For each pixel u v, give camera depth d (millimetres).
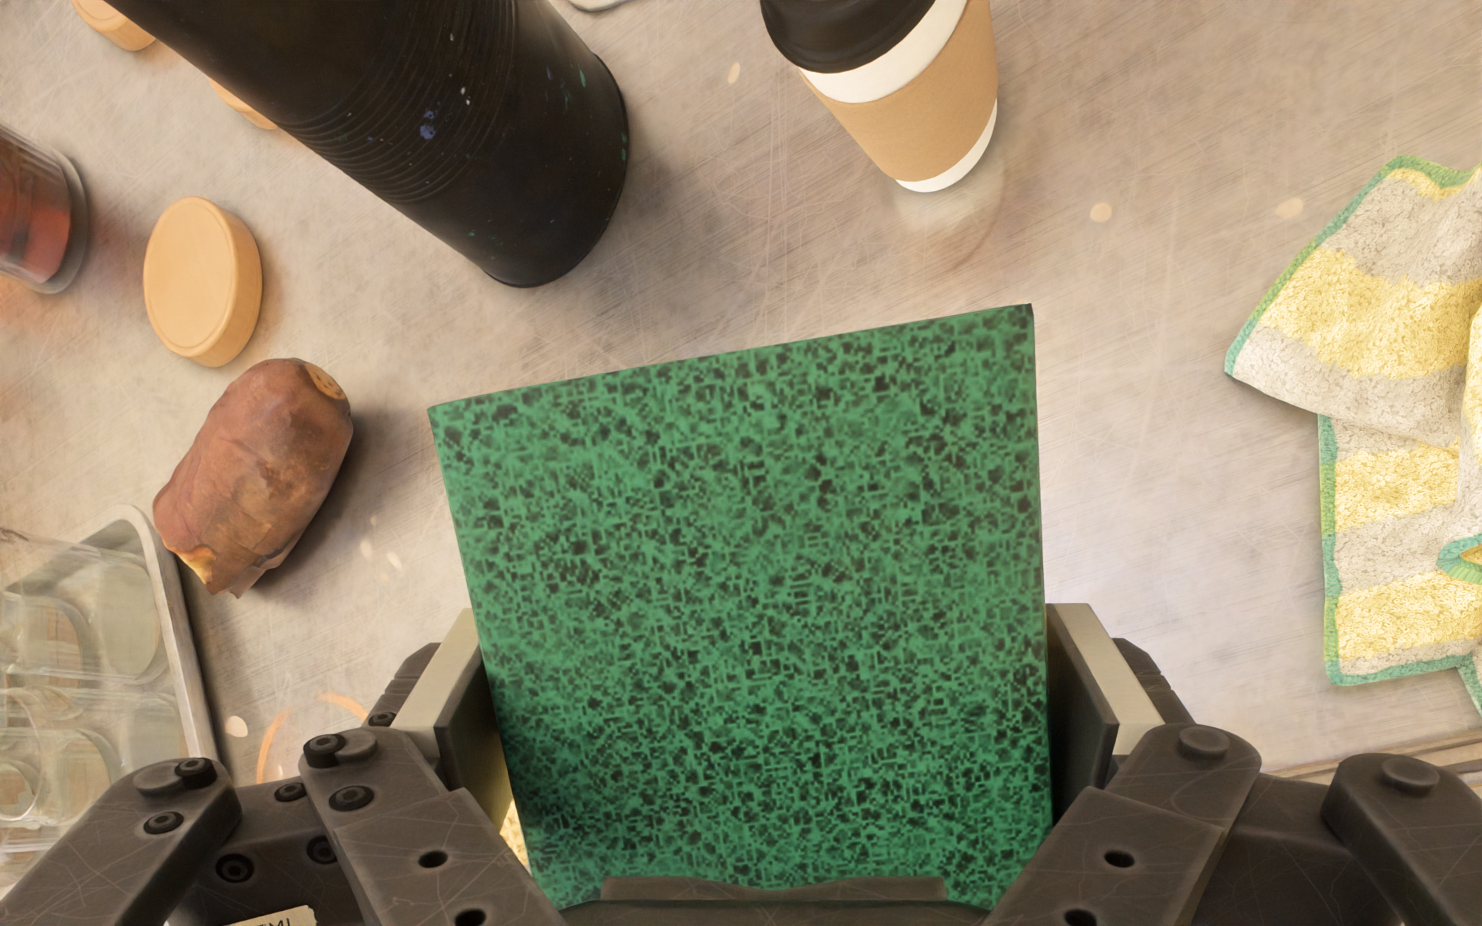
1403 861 85
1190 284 338
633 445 110
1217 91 328
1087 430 358
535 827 126
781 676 118
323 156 373
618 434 110
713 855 126
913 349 105
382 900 75
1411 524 309
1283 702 340
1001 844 124
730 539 113
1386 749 329
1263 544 337
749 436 109
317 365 525
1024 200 358
